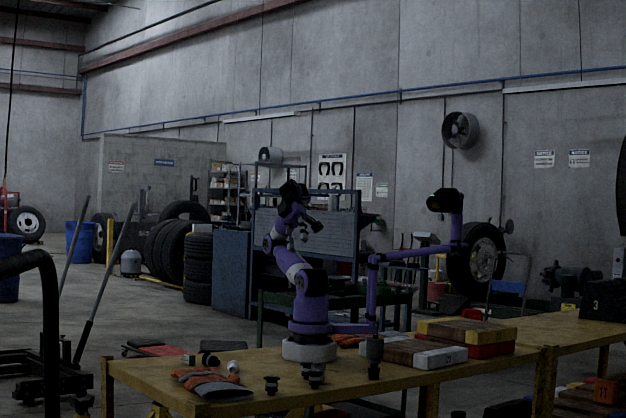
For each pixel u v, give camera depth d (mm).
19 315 7813
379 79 13200
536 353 2164
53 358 1251
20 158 23761
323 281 2010
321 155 14394
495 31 11140
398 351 1977
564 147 10117
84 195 24235
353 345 2239
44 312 1251
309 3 14891
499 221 10915
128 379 1734
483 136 11303
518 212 10731
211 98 17809
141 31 20544
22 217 18599
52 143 24437
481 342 2054
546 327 2632
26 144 23876
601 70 9529
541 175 10423
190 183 16631
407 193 12570
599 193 9639
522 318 2855
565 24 10111
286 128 15357
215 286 9110
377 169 13174
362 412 4222
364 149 13460
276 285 8837
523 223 10651
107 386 1866
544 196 10370
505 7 10983
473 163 11449
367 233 13322
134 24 21644
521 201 10695
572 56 10020
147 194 15561
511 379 5802
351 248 7179
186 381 1642
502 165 10931
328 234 7459
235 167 16360
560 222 10135
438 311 9386
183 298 10081
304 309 1992
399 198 12717
